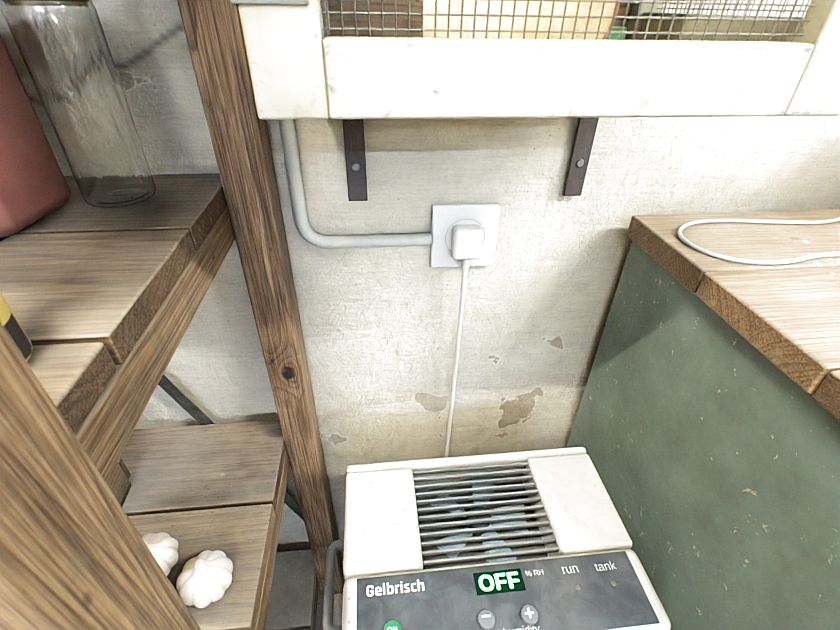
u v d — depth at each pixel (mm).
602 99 226
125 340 257
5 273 293
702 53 219
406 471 581
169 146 473
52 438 135
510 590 464
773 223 531
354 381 694
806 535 355
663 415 527
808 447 349
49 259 309
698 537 478
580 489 563
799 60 225
